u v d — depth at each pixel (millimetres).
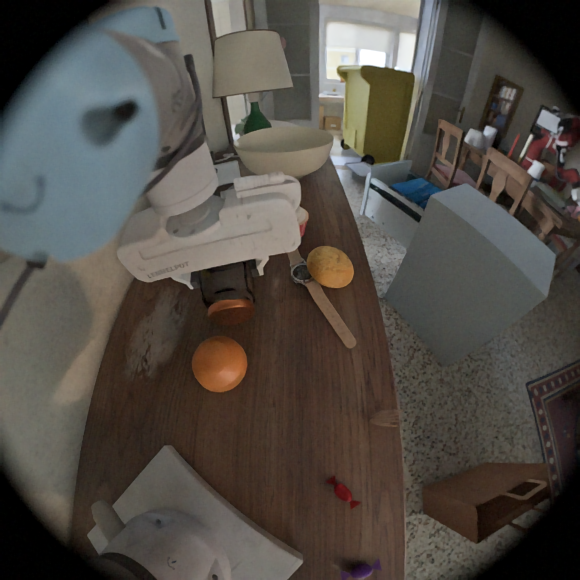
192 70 87
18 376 119
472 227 597
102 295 282
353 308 299
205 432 209
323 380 244
